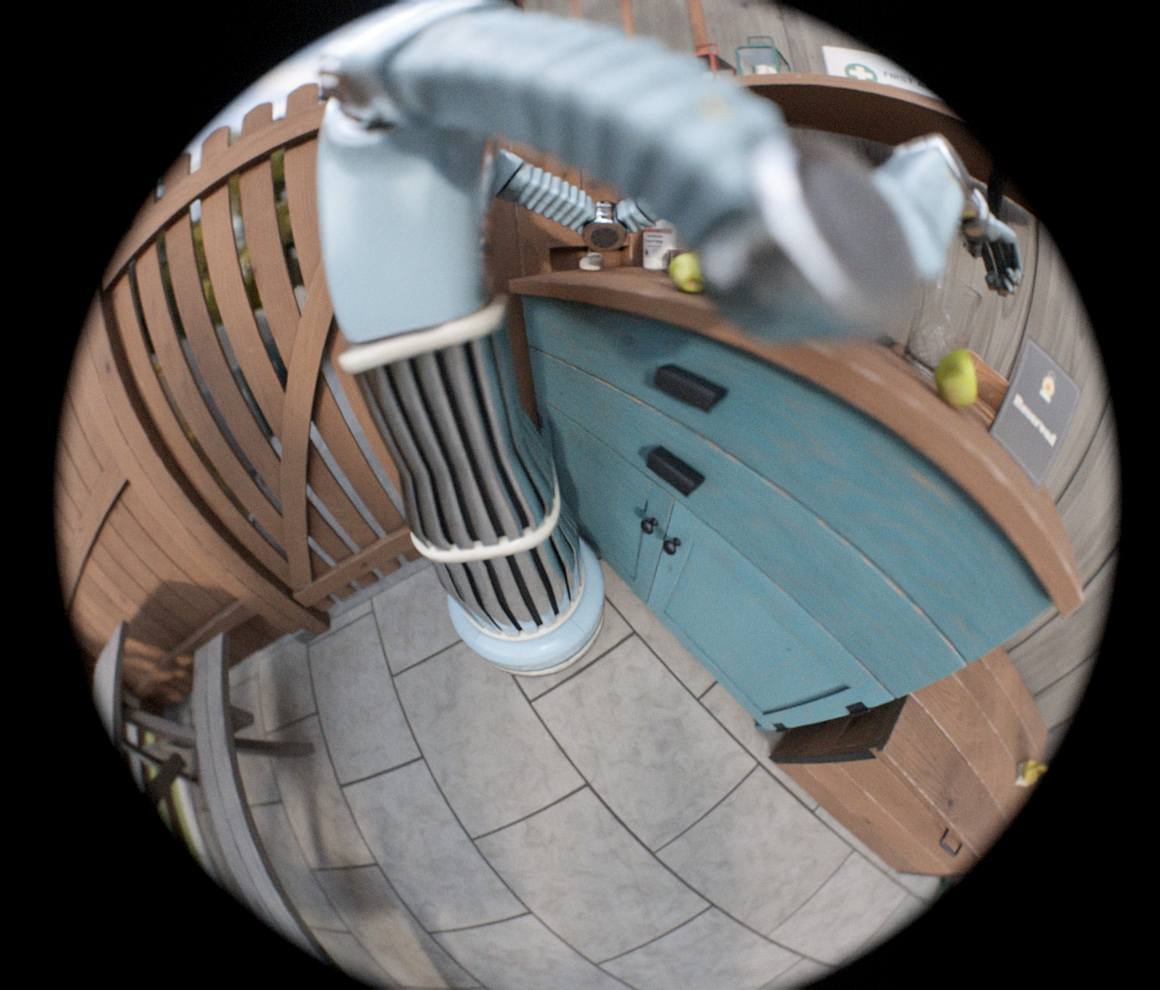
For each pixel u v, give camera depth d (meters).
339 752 0.566
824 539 0.305
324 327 0.452
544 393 0.800
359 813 0.423
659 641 0.900
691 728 0.694
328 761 0.527
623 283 0.411
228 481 0.446
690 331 0.342
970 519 0.127
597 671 0.844
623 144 0.062
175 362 0.187
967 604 0.134
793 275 0.067
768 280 0.082
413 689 0.781
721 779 0.567
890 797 0.183
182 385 0.232
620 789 0.584
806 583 0.352
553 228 0.613
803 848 0.317
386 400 0.301
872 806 0.222
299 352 0.441
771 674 0.503
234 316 0.277
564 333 0.579
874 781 0.231
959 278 0.164
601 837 0.478
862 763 0.264
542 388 0.796
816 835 0.335
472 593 0.545
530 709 0.763
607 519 0.856
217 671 0.324
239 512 0.505
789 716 0.477
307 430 0.554
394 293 0.210
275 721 0.558
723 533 0.469
